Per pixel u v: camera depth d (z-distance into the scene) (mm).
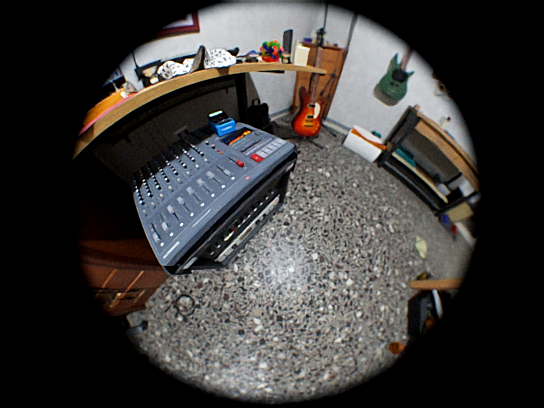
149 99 140
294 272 633
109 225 275
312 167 1060
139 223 506
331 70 950
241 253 674
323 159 1131
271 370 324
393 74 607
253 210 469
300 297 560
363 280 596
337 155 1189
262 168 325
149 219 229
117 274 227
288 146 382
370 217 830
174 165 325
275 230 758
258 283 594
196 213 249
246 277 606
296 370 323
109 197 351
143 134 545
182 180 295
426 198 906
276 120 1519
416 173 924
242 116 865
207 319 459
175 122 693
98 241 186
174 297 490
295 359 364
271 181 383
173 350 308
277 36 663
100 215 246
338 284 593
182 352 315
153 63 212
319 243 724
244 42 570
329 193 924
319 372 305
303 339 431
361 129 1265
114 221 316
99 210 251
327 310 517
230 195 277
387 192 980
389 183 1049
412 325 339
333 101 1352
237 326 459
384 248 700
